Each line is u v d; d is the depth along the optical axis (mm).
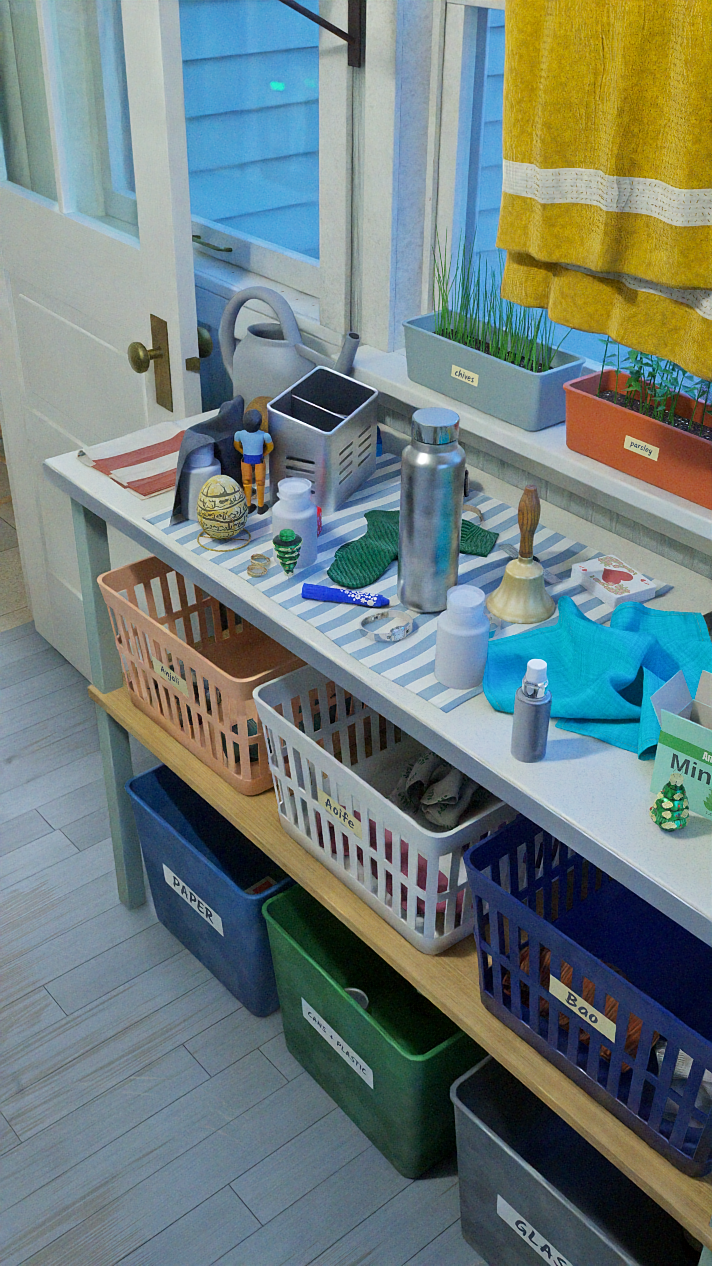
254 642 2173
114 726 2094
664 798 1151
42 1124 1931
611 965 1549
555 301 1212
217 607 2092
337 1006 1801
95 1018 2103
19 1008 2120
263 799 1833
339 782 1558
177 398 2122
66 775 2641
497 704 1317
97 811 2545
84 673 2919
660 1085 1282
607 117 1084
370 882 1610
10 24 2435
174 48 1830
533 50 1116
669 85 1039
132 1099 1970
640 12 1025
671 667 1380
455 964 1569
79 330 2356
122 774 2153
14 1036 2071
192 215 2322
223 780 1868
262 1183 1850
